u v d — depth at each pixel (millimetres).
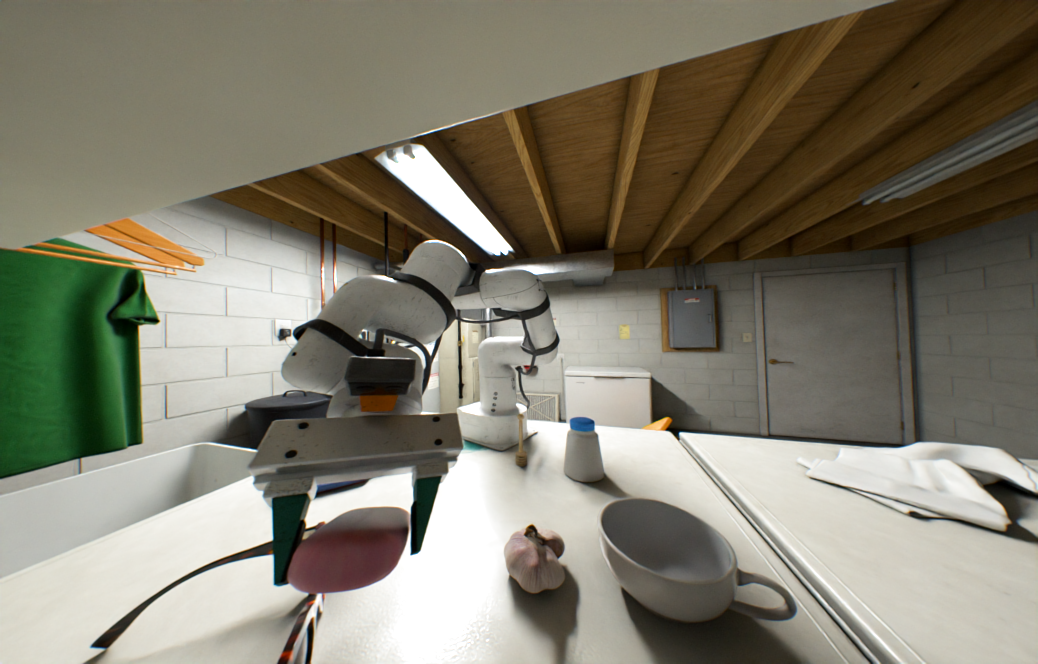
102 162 151
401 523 169
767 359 2506
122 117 121
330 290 1901
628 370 2452
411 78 105
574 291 3033
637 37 92
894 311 2253
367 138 136
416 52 96
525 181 1537
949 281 1986
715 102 1035
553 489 372
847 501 335
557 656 177
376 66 100
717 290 2625
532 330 455
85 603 218
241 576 241
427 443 204
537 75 105
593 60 99
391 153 963
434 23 87
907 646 179
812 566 243
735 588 188
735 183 1588
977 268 1843
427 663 174
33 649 185
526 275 396
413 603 214
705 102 1035
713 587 178
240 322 1405
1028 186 1389
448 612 206
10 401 559
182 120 123
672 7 84
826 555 254
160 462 705
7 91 108
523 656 177
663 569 234
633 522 271
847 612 205
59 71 101
